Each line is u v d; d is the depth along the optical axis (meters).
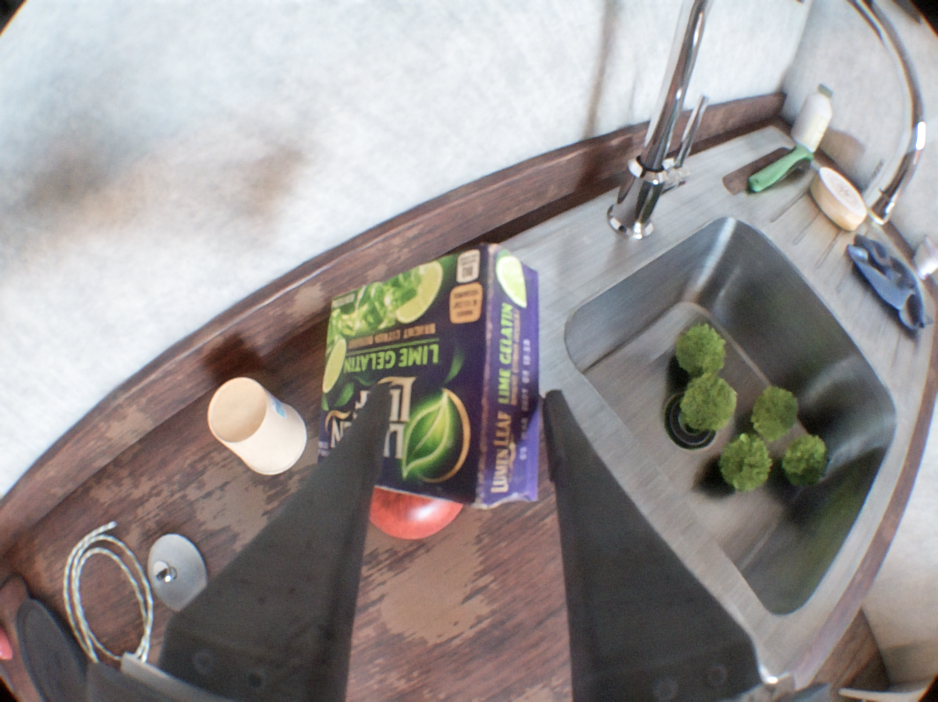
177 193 0.212
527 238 0.413
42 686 0.133
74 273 0.188
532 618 0.260
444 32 0.235
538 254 0.405
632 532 0.081
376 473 0.109
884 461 0.292
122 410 0.278
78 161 0.143
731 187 0.480
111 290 0.221
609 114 0.403
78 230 0.172
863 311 0.392
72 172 0.144
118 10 0.093
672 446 0.489
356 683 0.234
